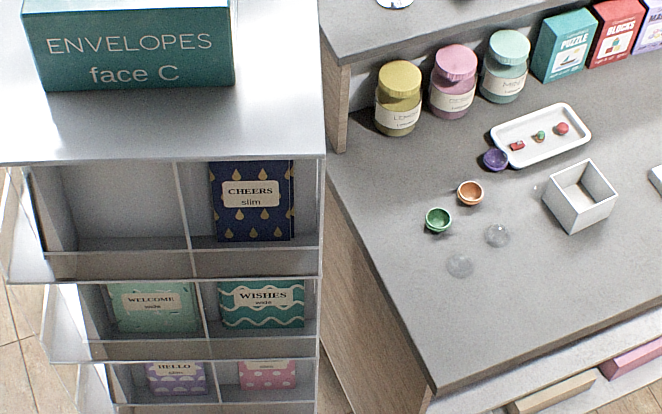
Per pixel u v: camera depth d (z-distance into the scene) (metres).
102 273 1.078
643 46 1.886
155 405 1.396
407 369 1.643
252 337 1.221
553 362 1.930
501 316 1.545
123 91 0.931
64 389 2.333
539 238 1.634
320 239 1.021
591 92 1.835
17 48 0.962
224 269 1.088
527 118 1.760
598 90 1.839
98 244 1.100
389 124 1.713
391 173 1.702
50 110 0.915
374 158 1.720
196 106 0.923
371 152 1.728
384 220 1.644
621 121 1.796
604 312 1.555
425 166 1.714
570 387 2.187
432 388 1.495
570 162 1.733
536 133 1.765
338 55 1.489
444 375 1.481
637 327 1.983
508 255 1.612
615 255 1.620
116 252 1.025
